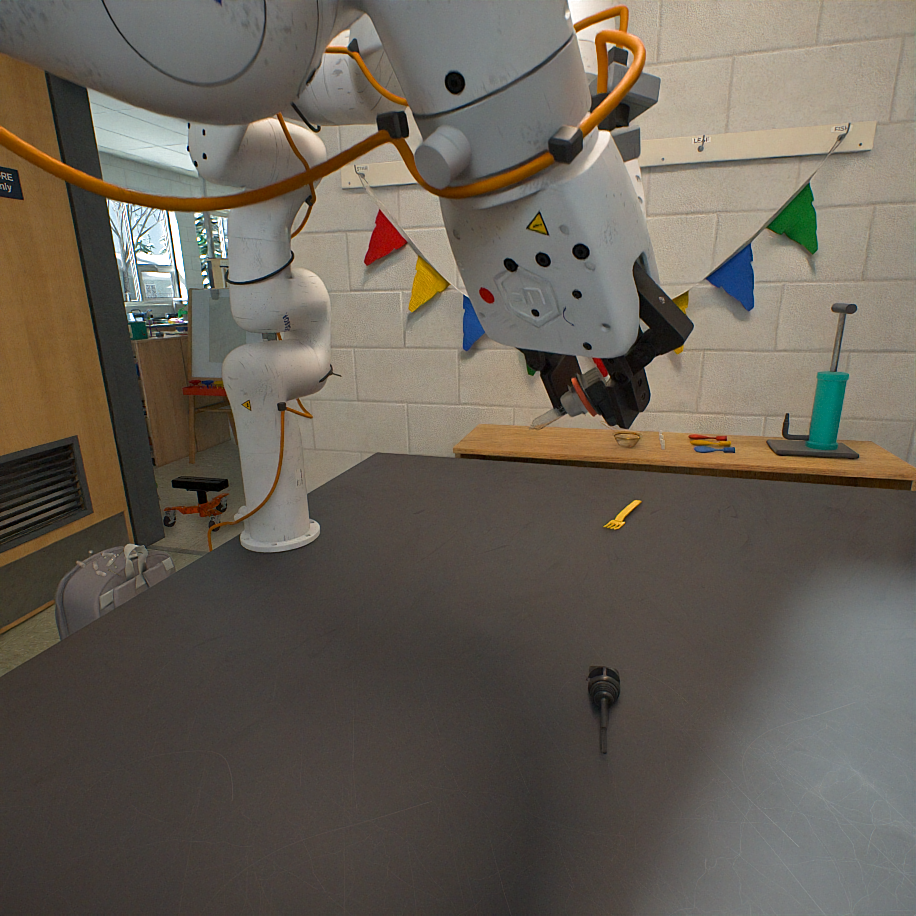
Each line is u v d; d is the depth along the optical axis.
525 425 2.001
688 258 1.720
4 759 0.490
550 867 0.390
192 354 4.100
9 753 0.497
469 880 0.382
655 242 1.732
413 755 0.487
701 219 1.683
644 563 0.822
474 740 0.502
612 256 0.261
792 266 1.653
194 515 3.184
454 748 0.494
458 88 0.219
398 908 0.366
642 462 1.572
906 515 0.976
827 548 0.859
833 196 1.580
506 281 0.302
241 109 0.181
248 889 0.379
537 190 0.246
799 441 1.646
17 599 2.111
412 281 1.970
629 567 0.811
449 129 0.232
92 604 1.583
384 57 0.543
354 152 0.247
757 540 0.890
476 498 1.096
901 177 1.528
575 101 0.234
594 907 0.364
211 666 0.610
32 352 2.121
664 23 1.578
